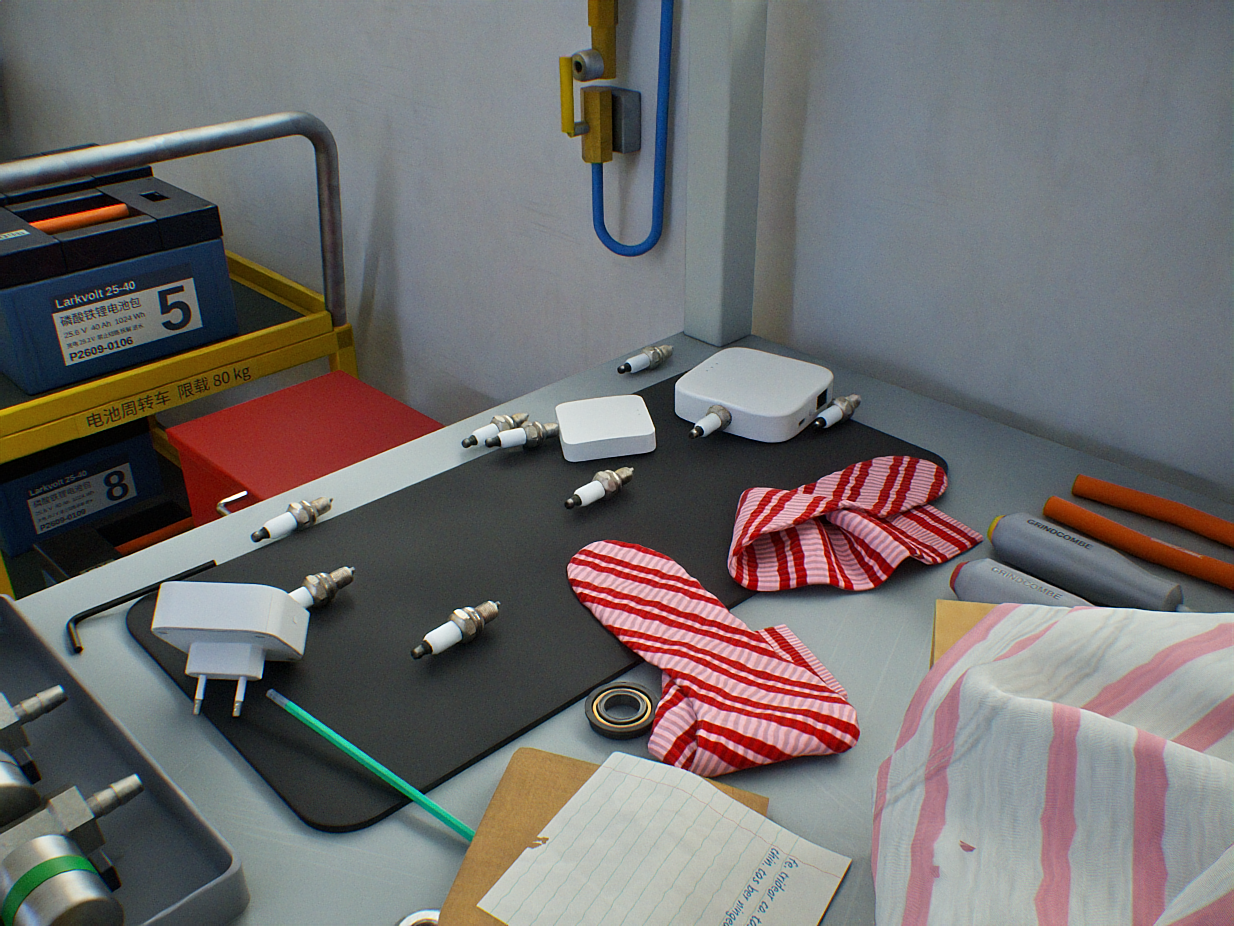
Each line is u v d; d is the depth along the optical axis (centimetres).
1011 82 76.3
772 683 54.8
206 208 125.1
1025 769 36.9
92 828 45.3
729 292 89.3
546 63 107.7
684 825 46.7
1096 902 34.3
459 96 118.7
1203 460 75.9
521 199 117.3
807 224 92.4
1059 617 42.4
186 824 47.3
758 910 44.1
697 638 57.8
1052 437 83.3
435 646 56.7
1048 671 40.5
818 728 51.1
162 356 127.8
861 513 65.0
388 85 127.0
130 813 48.9
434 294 135.0
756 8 80.4
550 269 117.9
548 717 54.0
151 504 149.5
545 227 116.1
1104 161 73.7
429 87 121.8
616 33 100.0
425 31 119.0
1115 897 34.4
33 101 207.0
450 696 54.9
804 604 61.7
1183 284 72.8
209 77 156.1
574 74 97.6
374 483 73.3
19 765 48.0
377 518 68.8
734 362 82.2
